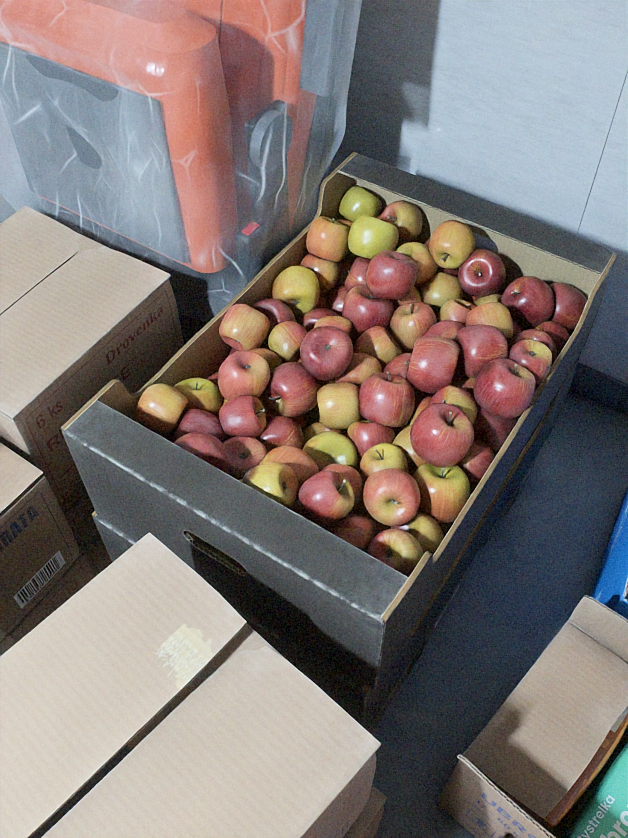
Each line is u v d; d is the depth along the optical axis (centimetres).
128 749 71.3
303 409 97.0
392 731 111.2
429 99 124.3
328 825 69.7
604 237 123.2
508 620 121.2
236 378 93.4
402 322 103.4
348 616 74.3
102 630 71.6
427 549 84.2
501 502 111.2
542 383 94.6
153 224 105.6
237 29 98.8
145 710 66.3
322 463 92.4
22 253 105.3
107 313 98.3
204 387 98.4
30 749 64.9
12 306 99.2
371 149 137.9
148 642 70.4
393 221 112.8
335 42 95.8
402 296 104.3
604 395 144.8
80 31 90.2
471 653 118.0
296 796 63.6
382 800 87.3
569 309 104.6
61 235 107.7
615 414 145.2
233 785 64.1
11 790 62.8
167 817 62.6
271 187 106.5
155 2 88.2
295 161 109.2
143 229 107.8
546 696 91.9
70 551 102.7
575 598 123.3
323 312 108.5
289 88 100.8
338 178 112.9
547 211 126.0
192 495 79.2
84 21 89.1
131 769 64.8
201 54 86.4
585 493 134.9
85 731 65.5
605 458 139.3
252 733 66.6
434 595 97.0
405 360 98.1
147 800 63.4
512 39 109.9
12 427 90.5
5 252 105.5
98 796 63.5
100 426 84.5
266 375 95.1
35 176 114.5
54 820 67.4
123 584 74.7
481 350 92.9
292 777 64.5
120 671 68.8
